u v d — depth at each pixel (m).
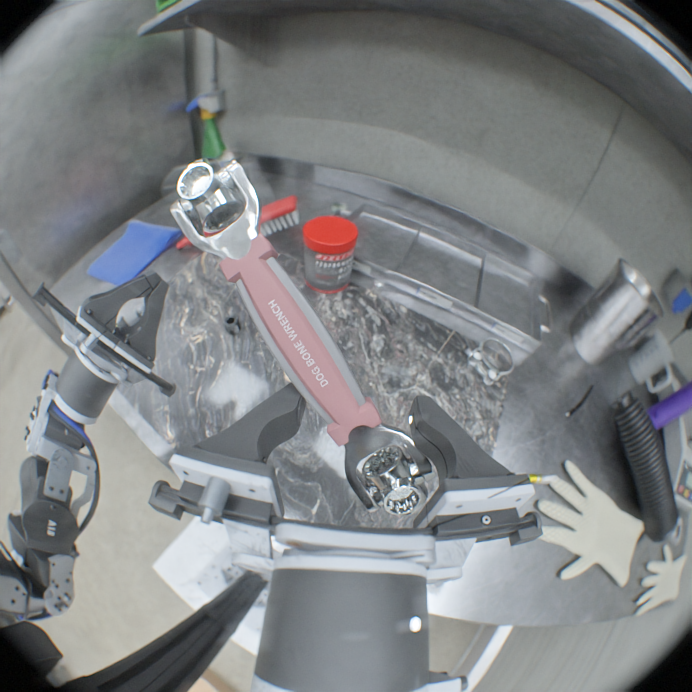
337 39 0.338
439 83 0.356
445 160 0.495
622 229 0.345
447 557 0.077
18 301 0.333
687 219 0.187
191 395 0.301
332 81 0.439
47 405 0.128
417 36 0.280
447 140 0.455
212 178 0.110
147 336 0.201
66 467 0.128
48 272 0.407
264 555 0.076
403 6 0.200
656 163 0.182
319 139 0.587
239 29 0.271
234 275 0.130
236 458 0.092
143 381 0.300
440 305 0.422
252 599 0.335
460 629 0.656
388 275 0.427
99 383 0.161
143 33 0.160
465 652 0.567
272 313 0.132
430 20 0.235
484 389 0.345
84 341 0.164
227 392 0.310
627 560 0.165
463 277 0.475
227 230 0.130
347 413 0.140
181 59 0.375
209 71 0.474
